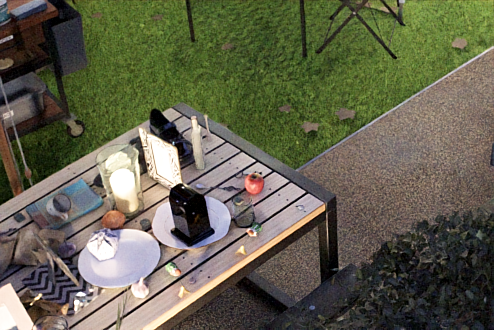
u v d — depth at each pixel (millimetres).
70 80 4913
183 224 2779
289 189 3026
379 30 5247
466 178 4244
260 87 4815
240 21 5349
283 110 4636
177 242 2825
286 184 3050
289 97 4740
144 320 2609
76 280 2680
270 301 3673
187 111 3358
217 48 5124
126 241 2833
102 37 5255
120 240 2834
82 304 2625
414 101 4700
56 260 2628
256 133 4519
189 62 5006
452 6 5472
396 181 4229
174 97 4750
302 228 2955
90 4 5554
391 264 2386
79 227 2900
